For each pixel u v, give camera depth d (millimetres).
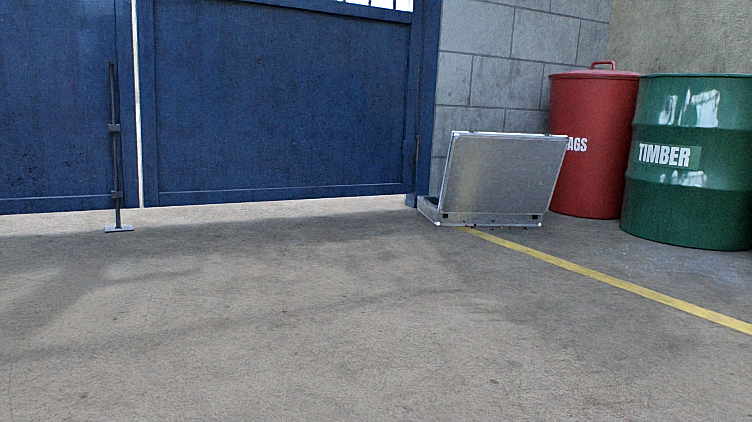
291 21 1832
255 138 1849
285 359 886
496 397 802
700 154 1710
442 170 2230
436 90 2146
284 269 1349
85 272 1256
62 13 1506
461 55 2165
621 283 1363
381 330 1017
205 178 1791
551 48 2402
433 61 2116
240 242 1576
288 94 1877
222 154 1803
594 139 2100
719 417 777
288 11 1821
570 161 2169
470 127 2260
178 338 943
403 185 2171
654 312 1178
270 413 733
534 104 2416
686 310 1196
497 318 1097
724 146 1684
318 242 1617
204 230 1693
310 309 1101
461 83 2192
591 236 1867
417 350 942
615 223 2107
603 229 1988
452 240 1719
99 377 804
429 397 793
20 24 1463
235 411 734
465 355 932
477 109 2260
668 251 1712
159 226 1716
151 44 1616
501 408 773
